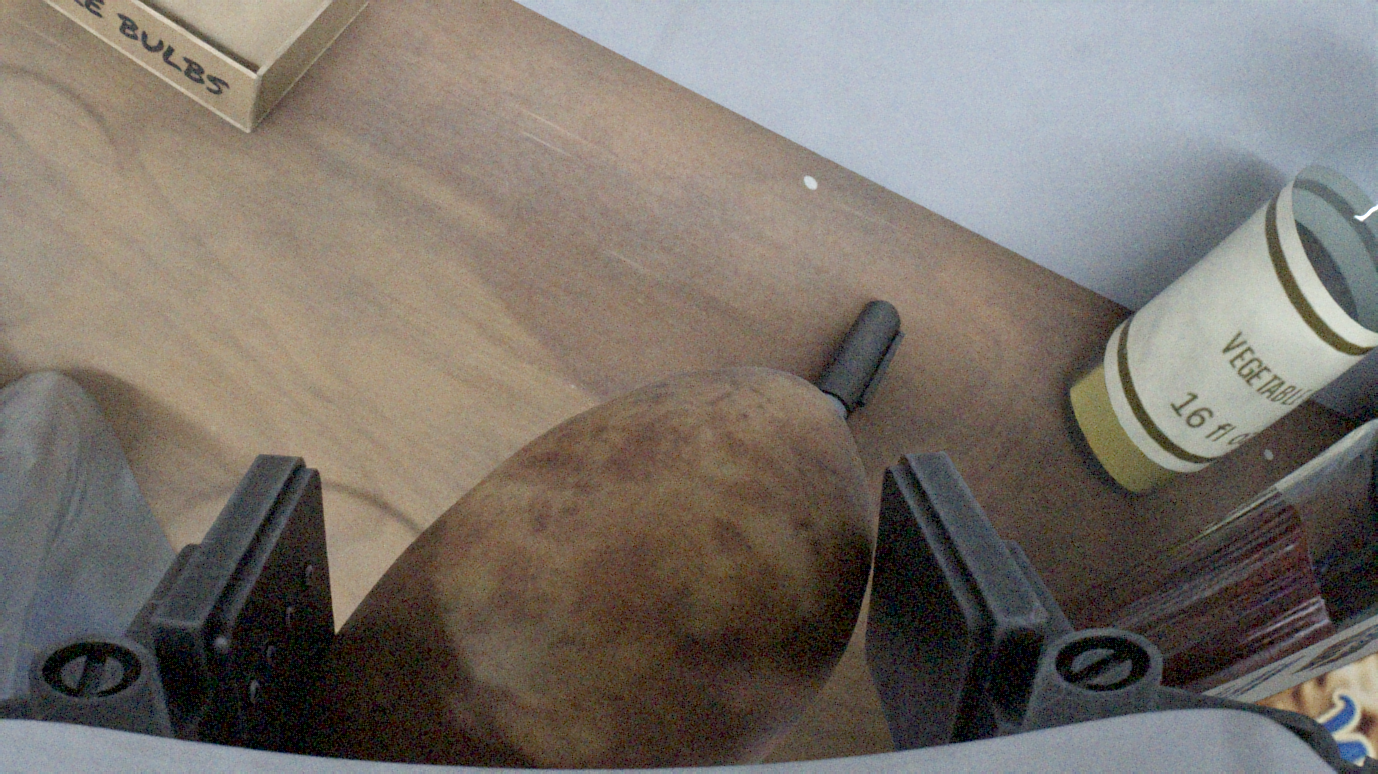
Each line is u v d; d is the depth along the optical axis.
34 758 0.053
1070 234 0.401
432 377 0.313
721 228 0.381
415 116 0.375
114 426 0.274
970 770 0.053
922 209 0.415
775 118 0.418
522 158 0.377
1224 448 0.313
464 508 0.130
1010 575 0.094
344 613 0.259
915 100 0.389
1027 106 0.373
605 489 0.121
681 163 0.396
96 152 0.328
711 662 0.104
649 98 0.413
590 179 0.379
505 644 0.106
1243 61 0.329
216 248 0.320
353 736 0.104
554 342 0.333
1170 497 0.352
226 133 0.348
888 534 0.120
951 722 0.089
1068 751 0.053
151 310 0.300
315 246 0.330
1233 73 0.333
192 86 0.347
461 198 0.358
